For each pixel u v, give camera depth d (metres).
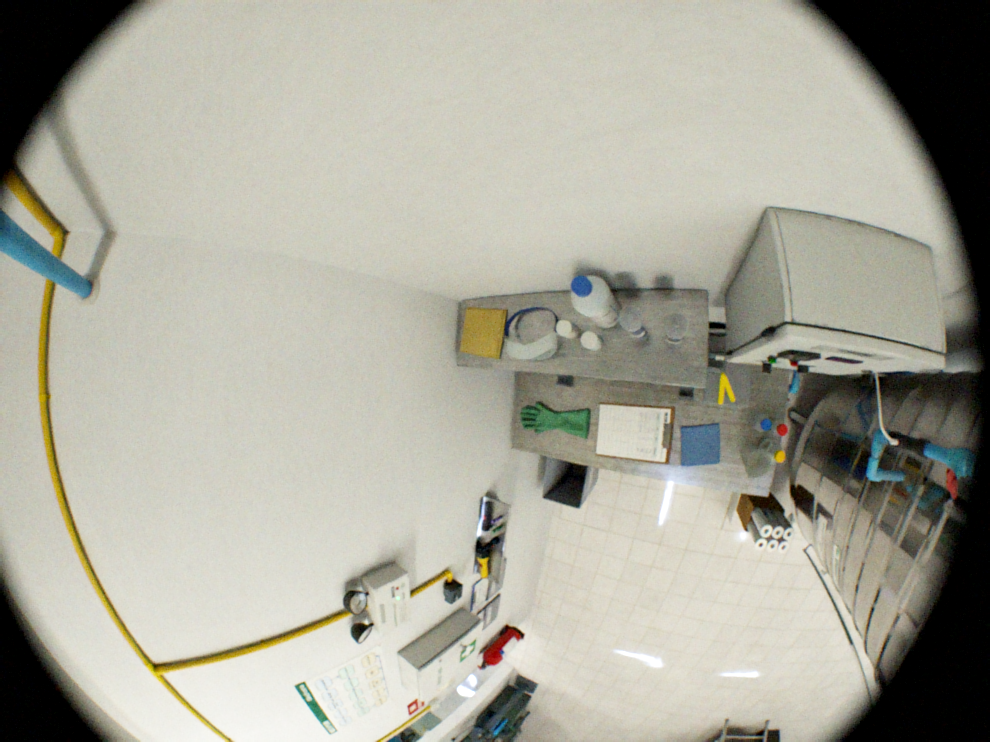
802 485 0.675
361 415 0.766
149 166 0.127
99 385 0.231
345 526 0.735
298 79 0.117
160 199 0.199
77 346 0.179
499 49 0.112
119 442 0.270
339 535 0.718
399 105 0.175
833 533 0.357
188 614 0.324
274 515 0.566
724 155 0.150
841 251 0.119
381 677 0.825
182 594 0.329
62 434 0.147
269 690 0.431
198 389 0.422
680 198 0.251
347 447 0.736
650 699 1.283
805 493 0.635
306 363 0.626
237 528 0.484
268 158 0.214
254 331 0.514
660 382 0.609
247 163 0.210
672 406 0.937
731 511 1.224
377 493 0.825
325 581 0.672
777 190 0.149
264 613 0.502
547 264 0.584
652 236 0.369
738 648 0.952
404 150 0.244
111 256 0.212
